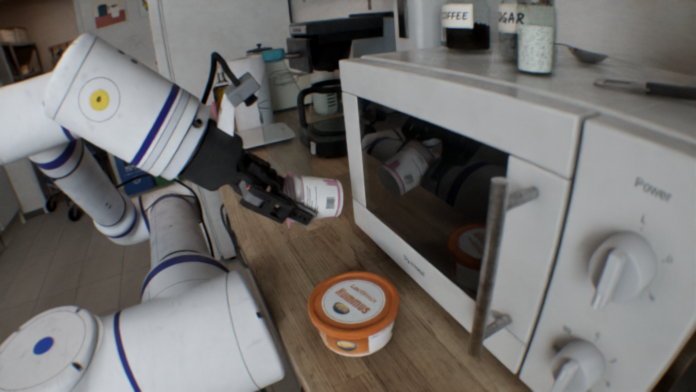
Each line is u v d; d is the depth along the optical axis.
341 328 0.358
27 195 2.686
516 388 0.317
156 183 3.077
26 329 0.331
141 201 0.866
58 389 0.268
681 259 0.151
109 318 0.372
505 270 0.297
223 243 1.963
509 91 0.257
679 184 0.146
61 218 2.706
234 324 0.385
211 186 0.399
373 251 0.545
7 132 0.323
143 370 0.332
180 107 0.343
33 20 3.714
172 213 0.735
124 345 0.339
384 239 0.506
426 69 0.366
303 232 0.606
